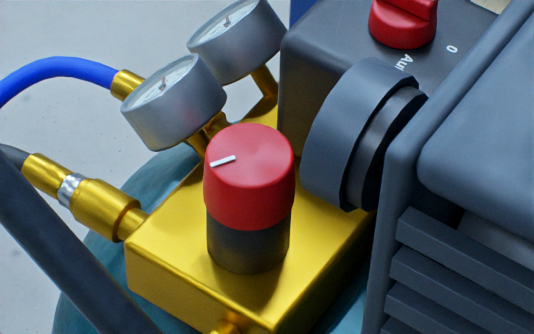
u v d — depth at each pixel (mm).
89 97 1251
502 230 556
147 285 691
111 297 630
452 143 477
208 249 673
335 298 705
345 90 535
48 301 1108
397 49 654
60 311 787
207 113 687
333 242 681
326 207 695
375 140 530
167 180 760
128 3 1331
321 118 534
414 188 495
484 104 489
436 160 475
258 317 653
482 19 669
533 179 468
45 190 723
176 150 797
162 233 682
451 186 474
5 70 1270
